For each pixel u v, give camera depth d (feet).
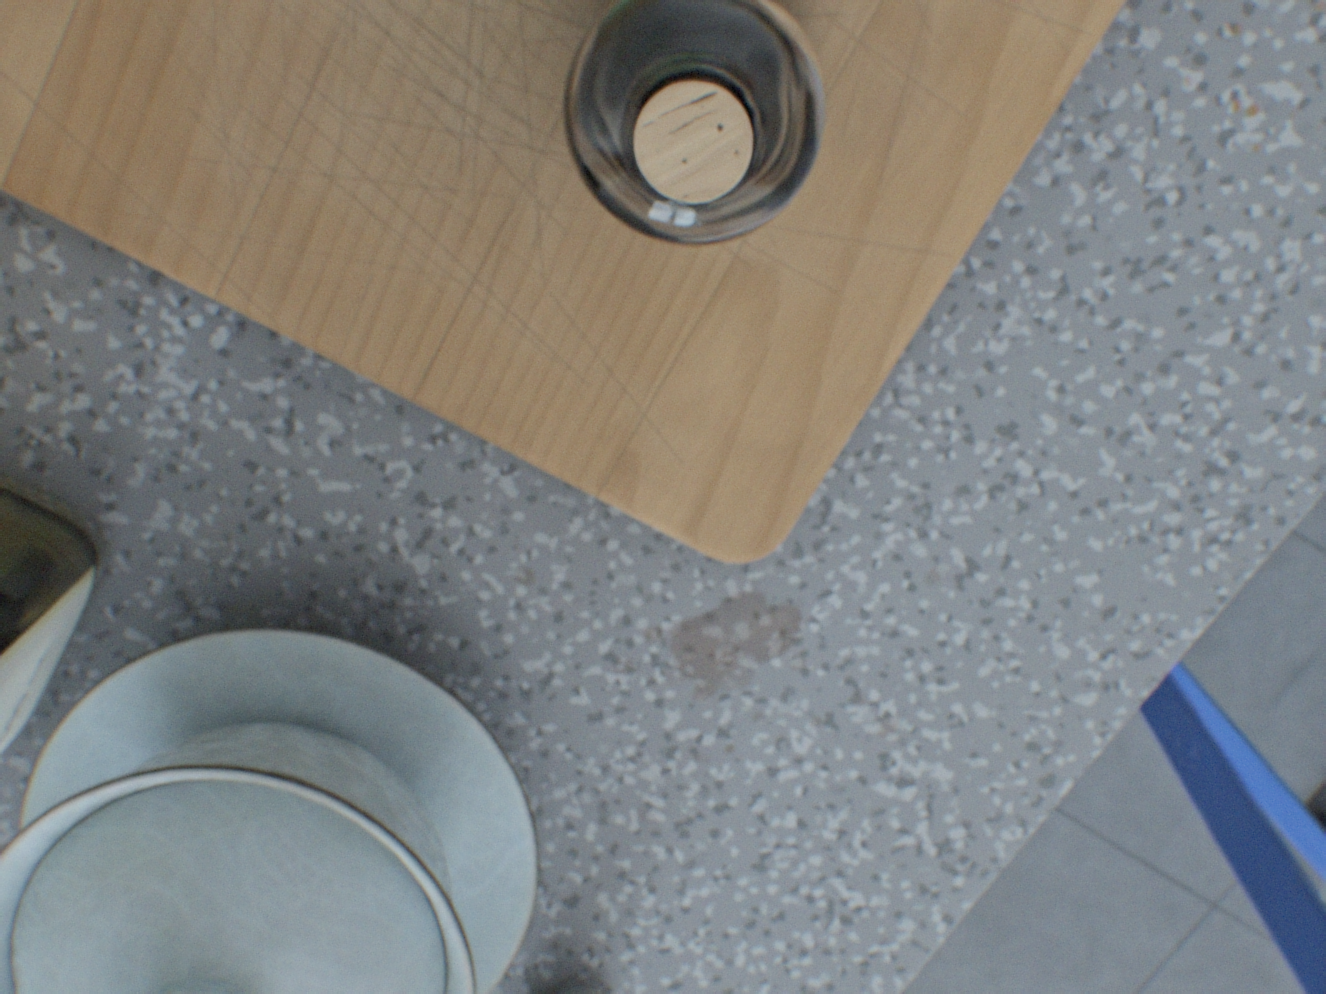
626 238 1.034
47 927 1.007
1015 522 1.170
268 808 0.999
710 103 0.684
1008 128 1.009
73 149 1.022
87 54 1.004
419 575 1.190
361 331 1.057
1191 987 4.788
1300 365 1.129
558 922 1.285
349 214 1.032
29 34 1.001
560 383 1.066
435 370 1.064
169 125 1.016
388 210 1.031
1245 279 1.110
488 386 1.067
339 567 1.189
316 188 1.027
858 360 1.058
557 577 1.189
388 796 1.068
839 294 1.044
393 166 1.022
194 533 1.182
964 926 4.739
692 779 1.242
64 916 0.999
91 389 1.147
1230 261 1.106
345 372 1.140
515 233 1.034
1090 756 1.230
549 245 1.036
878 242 1.033
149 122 1.016
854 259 1.036
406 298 1.049
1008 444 1.150
